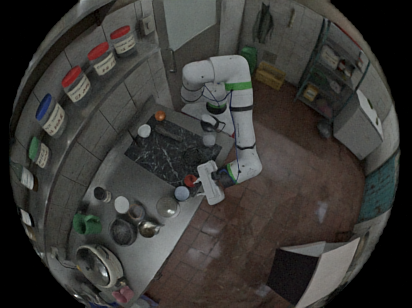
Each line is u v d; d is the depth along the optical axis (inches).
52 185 12.89
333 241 53.03
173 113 43.16
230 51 79.41
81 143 26.54
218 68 24.48
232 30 65.30
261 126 78.05
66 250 23.64
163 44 34.37
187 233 60.15
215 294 48.20
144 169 37.43
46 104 10.47
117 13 16.09
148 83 38.55
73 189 27.56
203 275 52.62
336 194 63.46
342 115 66.99
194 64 24.48
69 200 26.62
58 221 22.50
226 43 68.44
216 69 24.49
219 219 62.31
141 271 27.79
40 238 8.59
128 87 32.72
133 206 32.58
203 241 58.84
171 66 43.39
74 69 13.19
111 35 15.80
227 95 28.35
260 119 79.61
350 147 69.82
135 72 32.00
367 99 47.47
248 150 30.73
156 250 30.32
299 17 45.39
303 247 47.91
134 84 34.01
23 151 10.22
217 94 41.07
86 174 31.05
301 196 64.64
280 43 70.20
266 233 59.31
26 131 10.37
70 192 26.64
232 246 57.80
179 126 41.59
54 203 21.20
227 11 48.68
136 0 16.66
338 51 37.57
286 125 78.59
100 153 33.71
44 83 11.29
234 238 59.15
